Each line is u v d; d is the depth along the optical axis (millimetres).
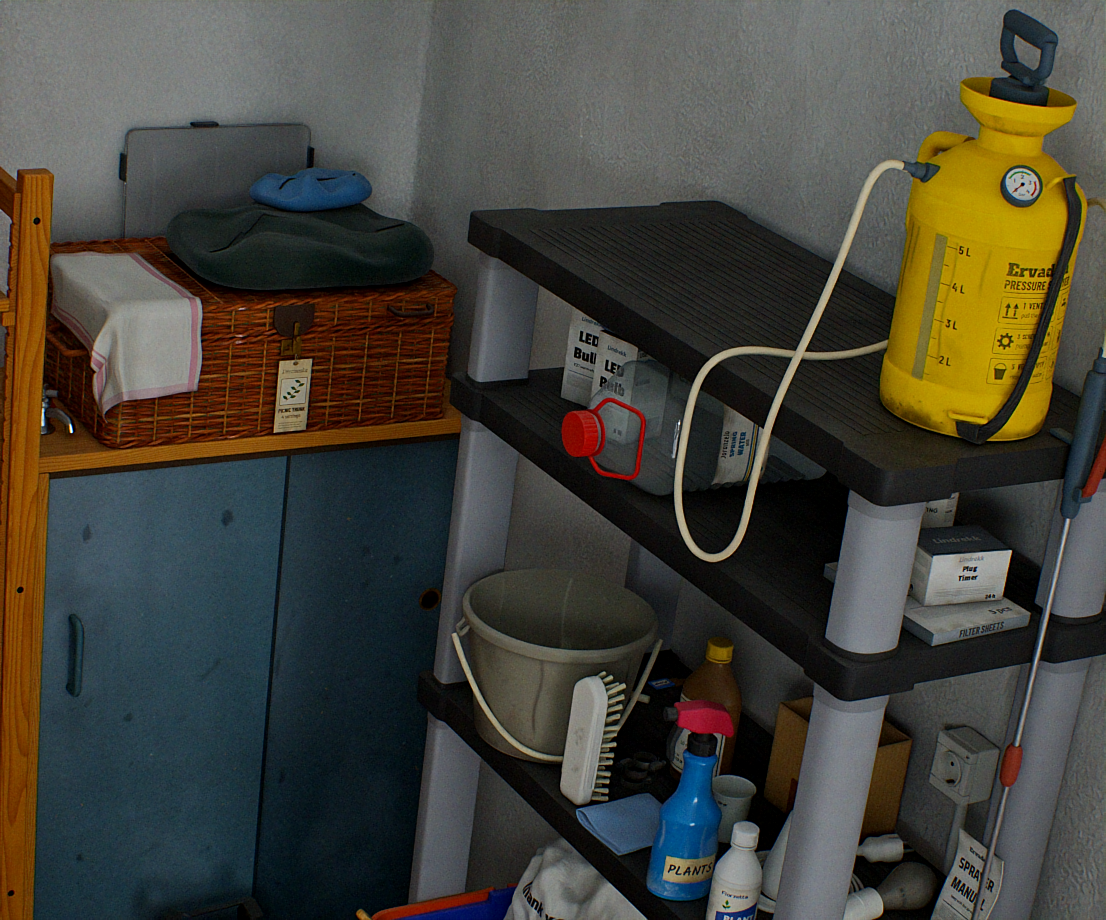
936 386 2595
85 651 3795
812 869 2695
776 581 2766
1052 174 2546
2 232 3880
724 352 2740
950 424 2599
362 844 4253
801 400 2664
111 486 3709
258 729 4022
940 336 2577
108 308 3608
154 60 3906
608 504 2971
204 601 3873
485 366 3226
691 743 2893
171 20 3894
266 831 4134
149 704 3893
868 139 3152
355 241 3832
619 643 3342
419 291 3870
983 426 2589
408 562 4073
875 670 2596
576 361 3208
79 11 3806
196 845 4047
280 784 4112
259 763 4049
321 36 4043
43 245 3362
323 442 3867
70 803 3887
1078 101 2803
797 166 3282
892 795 3130
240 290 3769
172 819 4001
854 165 3183
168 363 3659
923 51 3032
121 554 3763
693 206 3347
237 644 3937
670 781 3230
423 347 3906
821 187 3248
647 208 3309
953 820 3088
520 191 3920
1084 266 2827
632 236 3171
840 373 2762
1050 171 2547
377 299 3821
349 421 3886
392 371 3891
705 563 2802
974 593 2732
